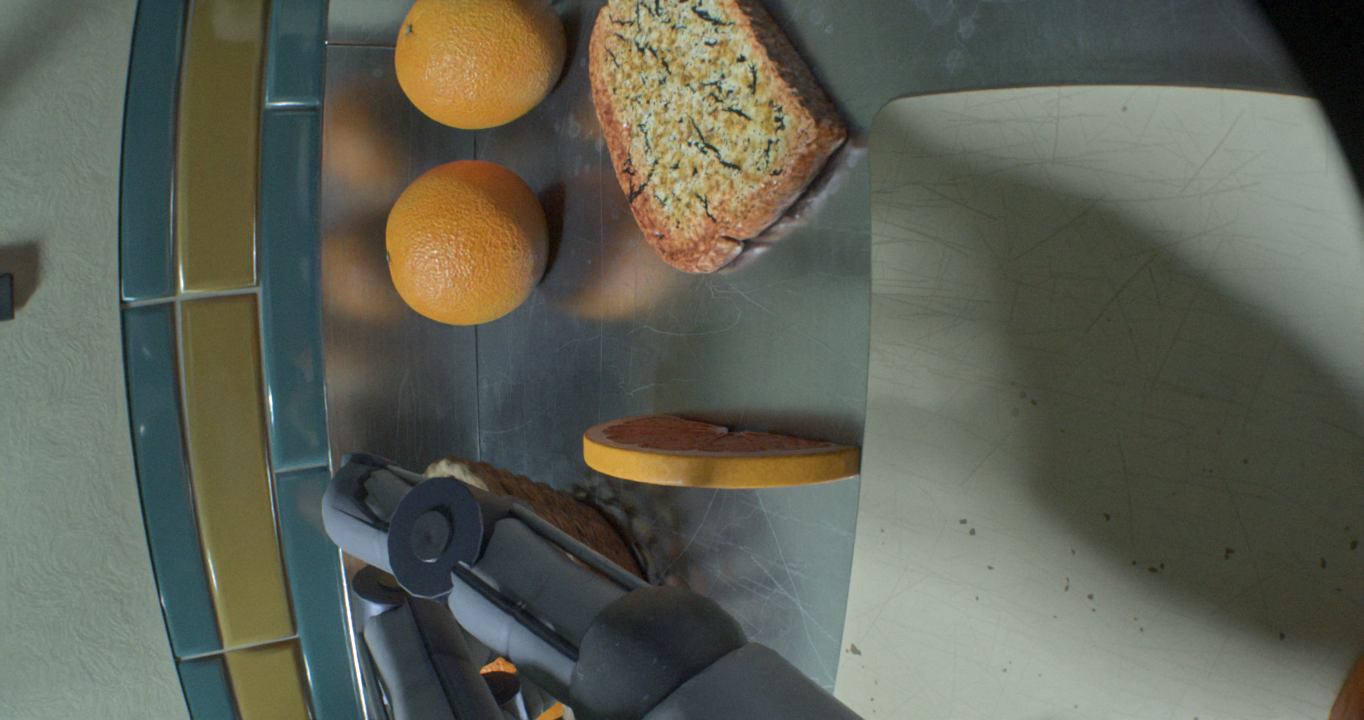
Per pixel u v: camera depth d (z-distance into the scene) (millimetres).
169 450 341
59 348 293
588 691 78
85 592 325
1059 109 110
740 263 225
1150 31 97
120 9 258
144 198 301
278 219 345
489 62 255
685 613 80
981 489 146
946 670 159
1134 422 112
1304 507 80
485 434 416
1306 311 75
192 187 314
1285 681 83
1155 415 107
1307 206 69
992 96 123
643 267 268
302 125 337
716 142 208
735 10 184
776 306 215
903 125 144
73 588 320
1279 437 84
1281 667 84
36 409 292
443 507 97
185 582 358
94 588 327
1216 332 93
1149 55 99
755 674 73
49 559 309
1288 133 68
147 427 331
